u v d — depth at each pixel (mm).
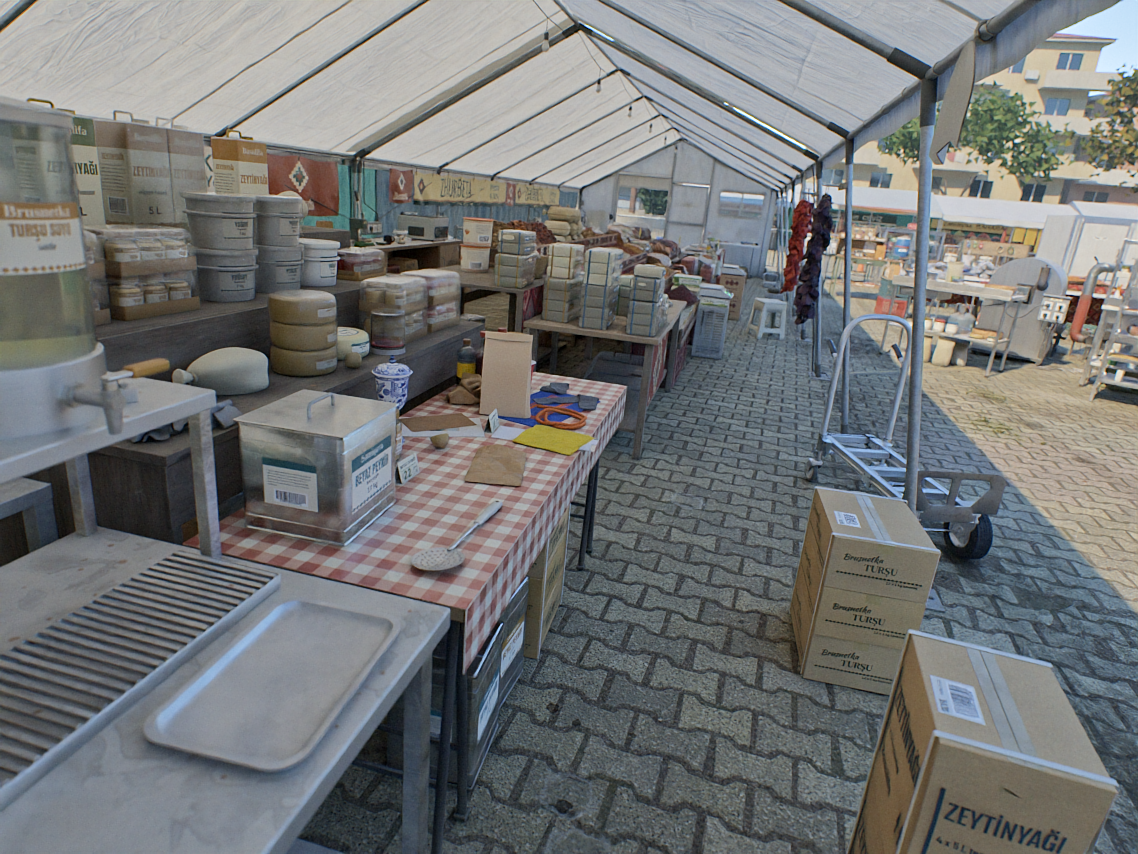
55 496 1414
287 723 865
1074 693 2287
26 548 1481
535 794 1718
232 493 1487
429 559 1349
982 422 5450
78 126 1786
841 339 3615
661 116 11913
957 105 1715
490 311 8440
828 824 1707
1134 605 2877
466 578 1298
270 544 1355
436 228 7433
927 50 2186
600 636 2361
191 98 4531
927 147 2328
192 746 800
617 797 1730
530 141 9404
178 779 776
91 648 934
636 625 2444
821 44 2669
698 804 1730
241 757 791
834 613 2146
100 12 3339
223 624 1021
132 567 1170
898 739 1282
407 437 1987
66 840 696
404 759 1182
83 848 690
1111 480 4374
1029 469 4449
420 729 1154
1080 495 4066
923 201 2377
